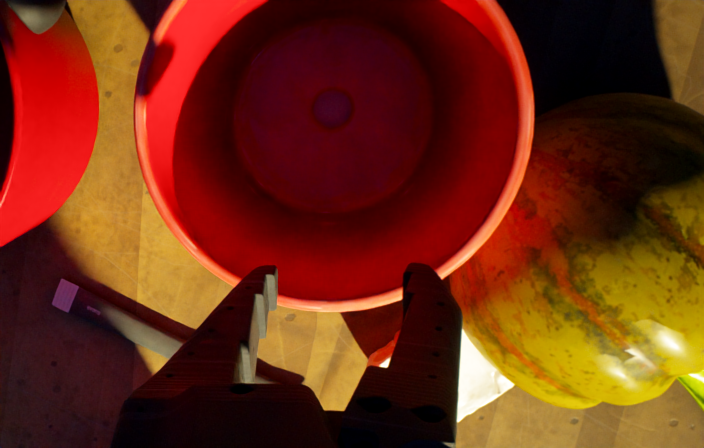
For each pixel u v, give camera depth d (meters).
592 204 0.269
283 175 0.359
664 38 0.328
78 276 0.394
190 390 0.194
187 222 0.286
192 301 0.385
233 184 0.344
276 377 0.384
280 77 0.352
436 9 0.284
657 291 0.261
